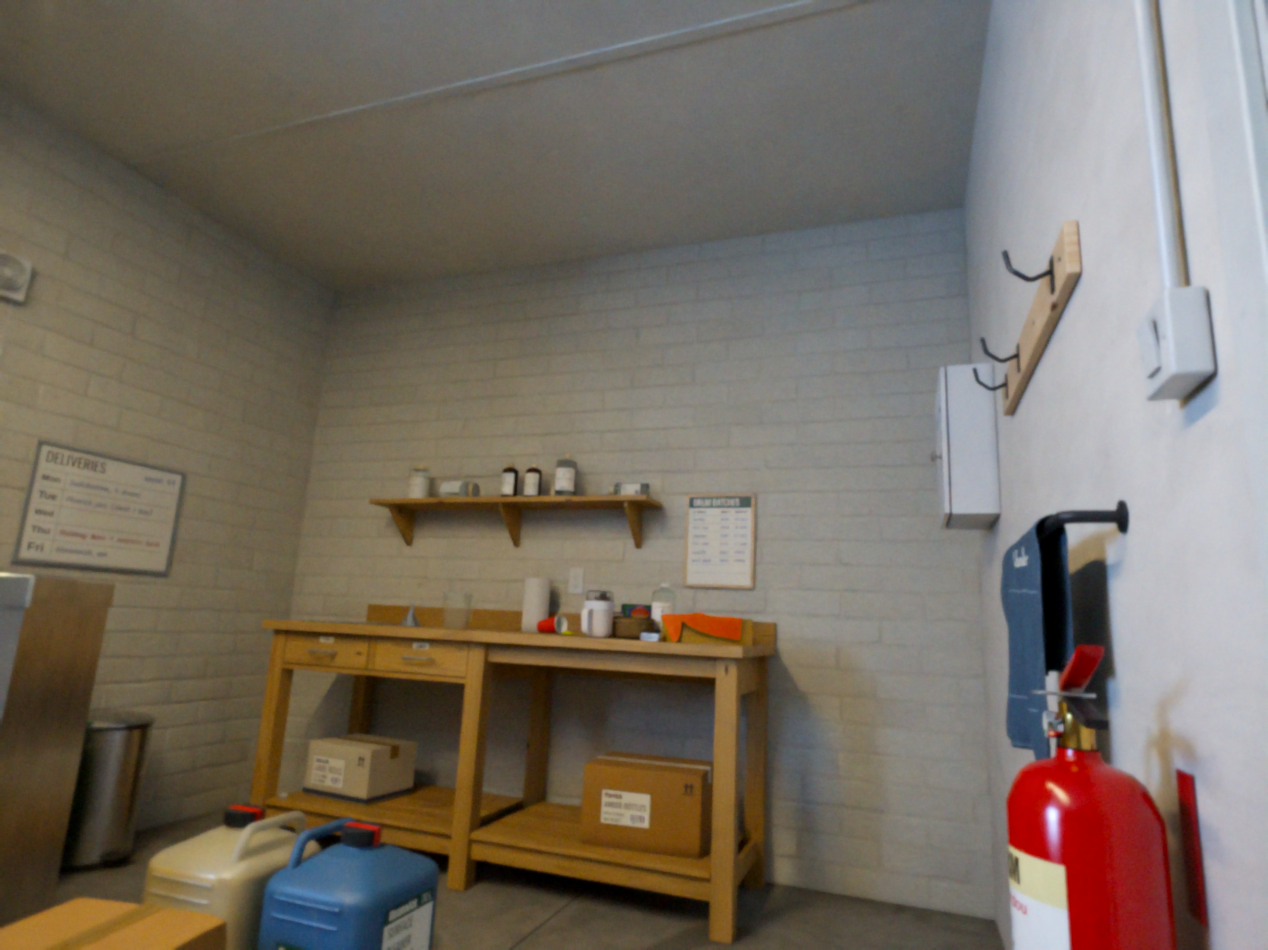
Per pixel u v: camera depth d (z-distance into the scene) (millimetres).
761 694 2838
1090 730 784
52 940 1161
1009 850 791
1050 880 731
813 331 3161
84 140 2888
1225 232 606
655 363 3381
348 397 3961
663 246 3487
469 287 3836
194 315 3320
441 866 2781
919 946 2270
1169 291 689
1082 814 726
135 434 3052
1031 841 754
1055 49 1289
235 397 3518
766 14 2138
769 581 3004
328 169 3008
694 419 3264
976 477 2168
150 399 3115
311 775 2997
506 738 3251
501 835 2567
